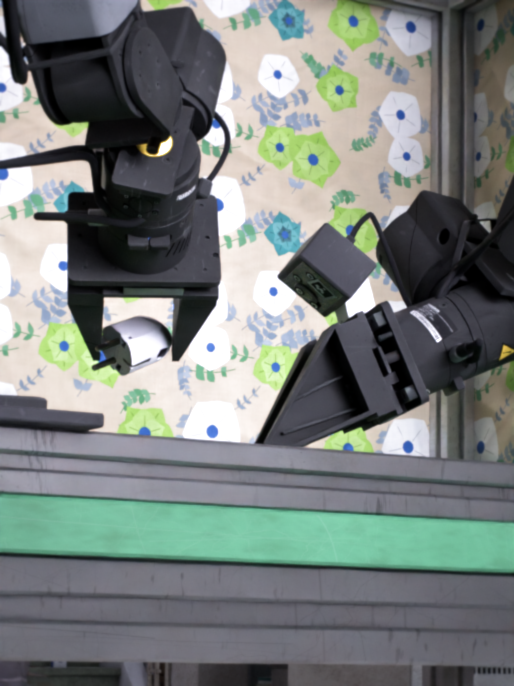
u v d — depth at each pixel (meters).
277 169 2.085
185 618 0.774
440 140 2.186
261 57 2.095
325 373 1.177
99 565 0.748
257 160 2.074
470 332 1.196
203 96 1.124
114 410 1.944
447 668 2.042
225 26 2.077
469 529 0.828
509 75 2.127
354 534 0.798
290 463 0.801
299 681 6.123
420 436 2.132
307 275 1.191
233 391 2.018
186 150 1.099
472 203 2.166
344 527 0.796
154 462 0.770
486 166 2.152
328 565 0.794
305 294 1.221
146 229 1.120
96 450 0.756
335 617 0.810
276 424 1.157
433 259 1.235
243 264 2.046
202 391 1.999
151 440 0.769
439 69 2.200
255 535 0.774
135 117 1.039
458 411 2.126
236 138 2.064
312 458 0.807
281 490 0.797
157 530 0.752
